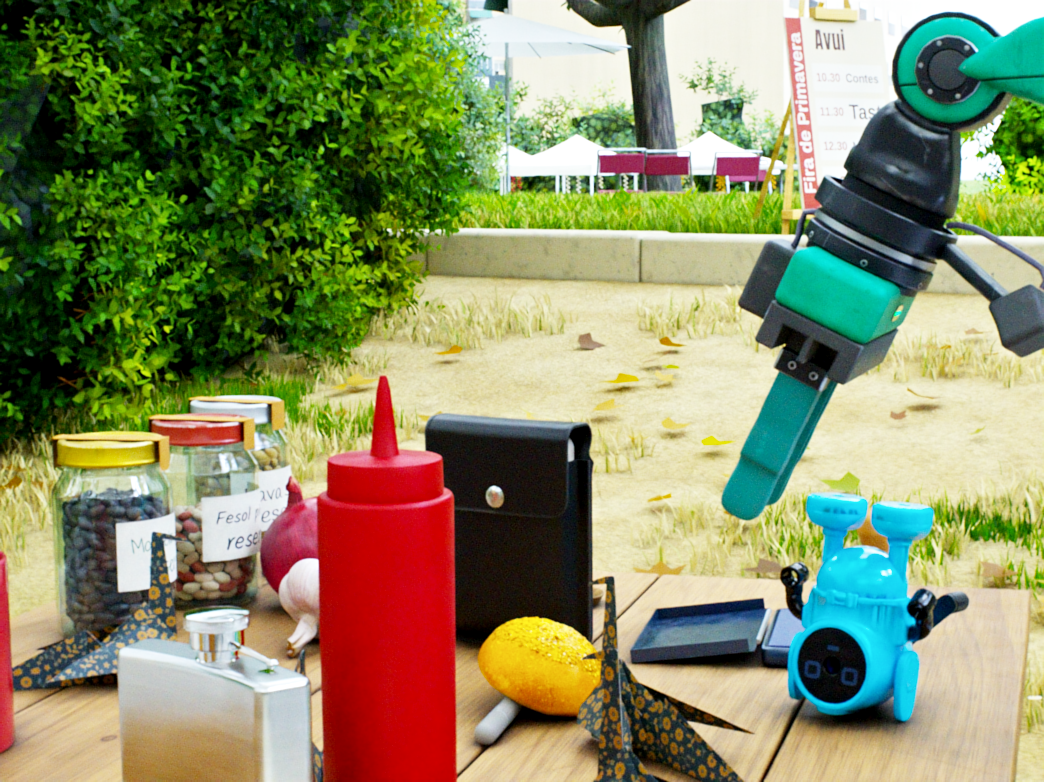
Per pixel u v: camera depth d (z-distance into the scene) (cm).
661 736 93.2
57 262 462.3
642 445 437.6
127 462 116.9
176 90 525.4
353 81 581.1
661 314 576.4
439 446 115.8
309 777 68.4
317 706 103.9
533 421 114.1
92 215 469.1
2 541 394.2
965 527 362.4
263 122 535.8
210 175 531.9
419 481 74.7
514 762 93.8
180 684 70.7
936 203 86.4
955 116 85.6
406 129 574.5
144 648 72.4
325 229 554.4
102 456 116.3
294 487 126.8
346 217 578.1
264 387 509.4
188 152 526.8
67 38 497.4
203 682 69.8
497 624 115.4
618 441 448.9
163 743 71.5
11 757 94.7
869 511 124.5
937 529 367.0
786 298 85.7
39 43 463.6
